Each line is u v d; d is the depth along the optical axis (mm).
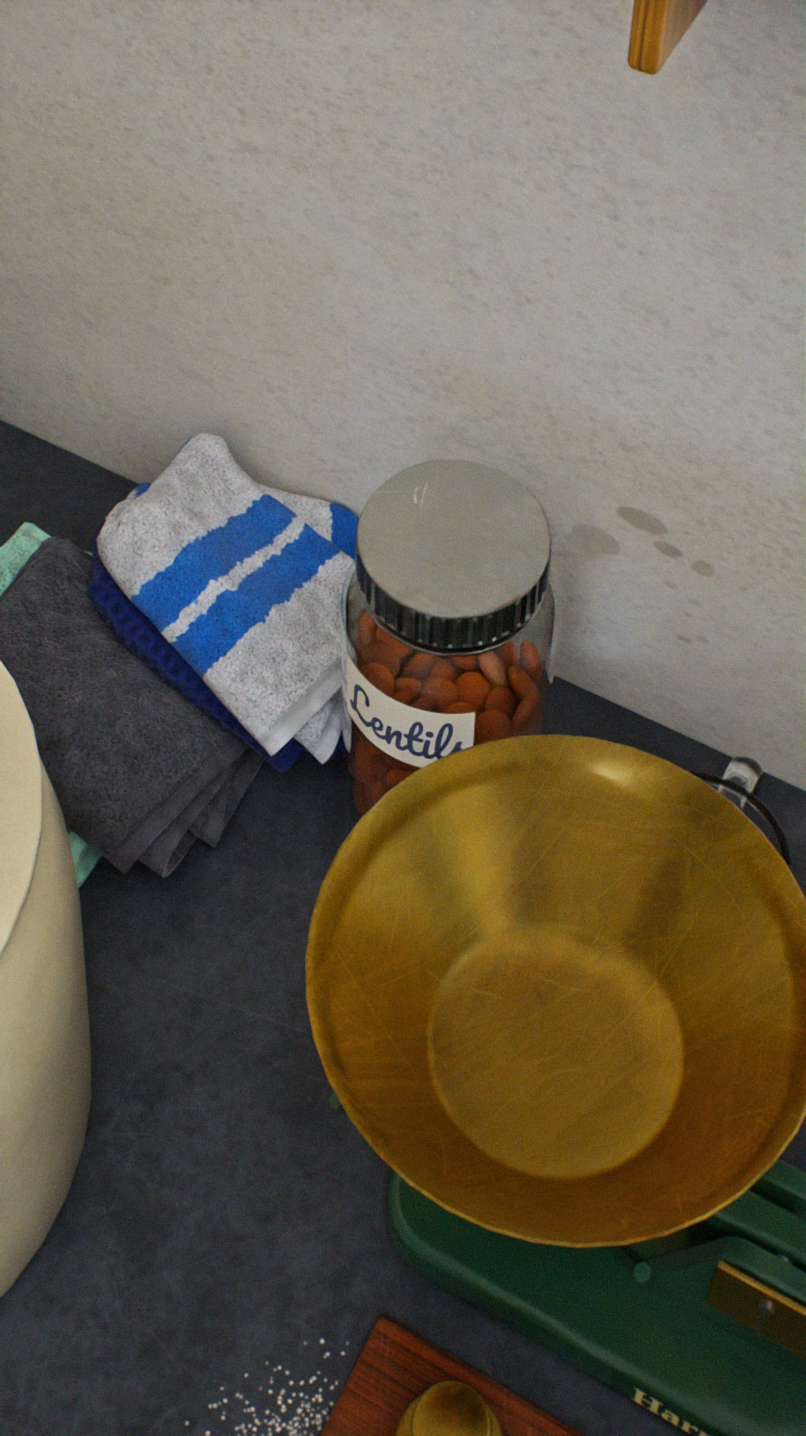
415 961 680
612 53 684
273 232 838
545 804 698
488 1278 713
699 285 733
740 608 839
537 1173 643
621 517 840
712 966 673
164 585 837
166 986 823
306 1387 717
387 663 813
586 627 903
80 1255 748
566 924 703
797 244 696
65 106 855
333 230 817
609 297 760
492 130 736
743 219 702
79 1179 768
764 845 664
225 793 869
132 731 836
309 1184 767
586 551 867
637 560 853
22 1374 719
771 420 758
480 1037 678
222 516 884
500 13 698
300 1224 757
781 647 841
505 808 696
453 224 779
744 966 663
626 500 832
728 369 753
